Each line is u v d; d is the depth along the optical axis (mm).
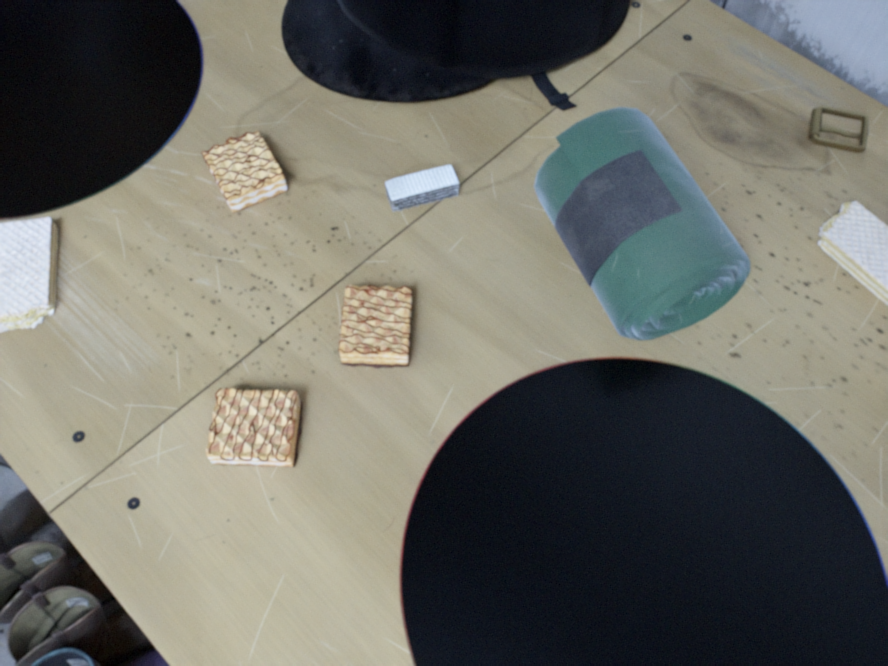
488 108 640
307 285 562
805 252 579
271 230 584
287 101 642
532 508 489
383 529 483
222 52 666
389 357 522
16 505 1395
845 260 567
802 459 505
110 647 1201
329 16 645
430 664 447
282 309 553
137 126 626
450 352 539
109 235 581
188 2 693
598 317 552
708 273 484
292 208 593
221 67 658
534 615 460
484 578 469
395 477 498
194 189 600
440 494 492
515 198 599
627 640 454
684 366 534
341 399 522
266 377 529
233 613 460
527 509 488
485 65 618
